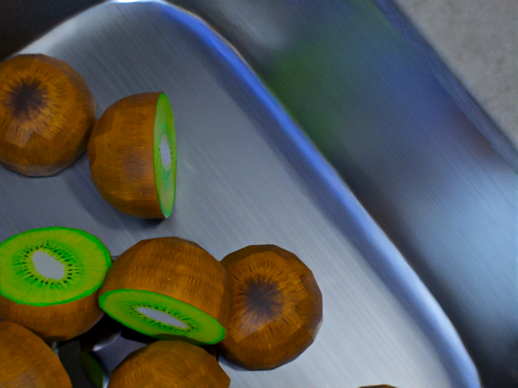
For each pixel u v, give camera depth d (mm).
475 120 460
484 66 447
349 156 587
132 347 586
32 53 596
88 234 583
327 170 602
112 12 619
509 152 450
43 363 539
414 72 482
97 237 600
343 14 507
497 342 560
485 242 525
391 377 585
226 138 609
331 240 598
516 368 553
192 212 602
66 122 581
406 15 453
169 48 617
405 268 592
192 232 600
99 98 613
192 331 552
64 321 550
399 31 469
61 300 547
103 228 601
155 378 533
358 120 561
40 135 577
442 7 452
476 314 567
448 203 534
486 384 577
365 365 587
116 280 534
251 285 561
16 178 606
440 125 492
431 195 543
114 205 571
